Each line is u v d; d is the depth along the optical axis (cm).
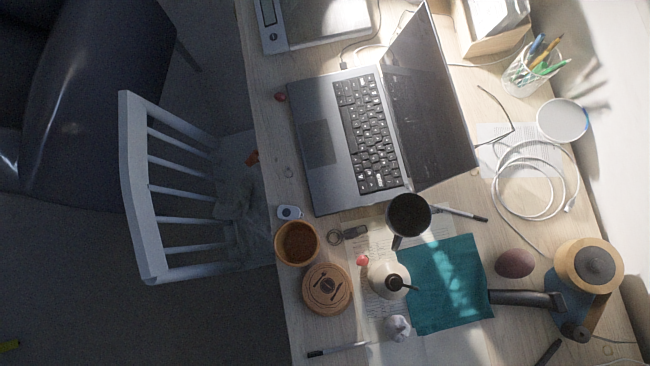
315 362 78.6
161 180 164.0
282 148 88.0
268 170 87.1
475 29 86.2
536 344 77.8
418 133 78.1
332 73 89.7
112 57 109.5
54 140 94.7
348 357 78.6
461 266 80.9
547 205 83.3
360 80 88.9
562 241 81.7
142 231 72.1
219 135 167.1
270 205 85.4
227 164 117.2
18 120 119.3
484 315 78.3
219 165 117.2
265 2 93.1
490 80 89.6
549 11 87.0
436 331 78.7
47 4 111.4
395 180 83.9
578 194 83.6
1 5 115.7
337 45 92.7
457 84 89.6
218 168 117.1
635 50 66.4
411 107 79.0
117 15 108.9
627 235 76.7
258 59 92.7
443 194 84.6
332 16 90.6
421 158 78.4
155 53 130.2
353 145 85.8
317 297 78.6
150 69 128.8
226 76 172.6
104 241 159.5
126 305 154.0
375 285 69.3
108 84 109.5
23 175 90.6
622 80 70.4
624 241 77.8
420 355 78.1
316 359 78.7
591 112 80.0
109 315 153.5
